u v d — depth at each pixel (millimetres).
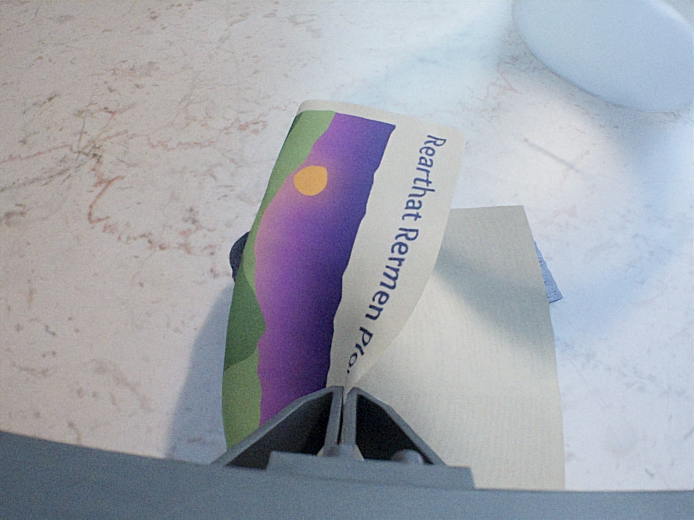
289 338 119
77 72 248
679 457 162
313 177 122
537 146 227
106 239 201
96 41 260
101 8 274
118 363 177
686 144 231
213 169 218
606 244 203
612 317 188
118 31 263
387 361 134
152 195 211
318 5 273
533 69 251
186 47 256
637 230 206
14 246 199
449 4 276
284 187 123
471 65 251
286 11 270
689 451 163
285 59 251
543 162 222
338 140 127
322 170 122
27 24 270
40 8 277
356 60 251
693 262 200
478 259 192
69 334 182
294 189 121
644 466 161
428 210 116
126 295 189
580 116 237
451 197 117
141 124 230
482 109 237
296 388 120
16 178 216
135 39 260
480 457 156
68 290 190
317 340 119
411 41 259
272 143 225
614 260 199
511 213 205
